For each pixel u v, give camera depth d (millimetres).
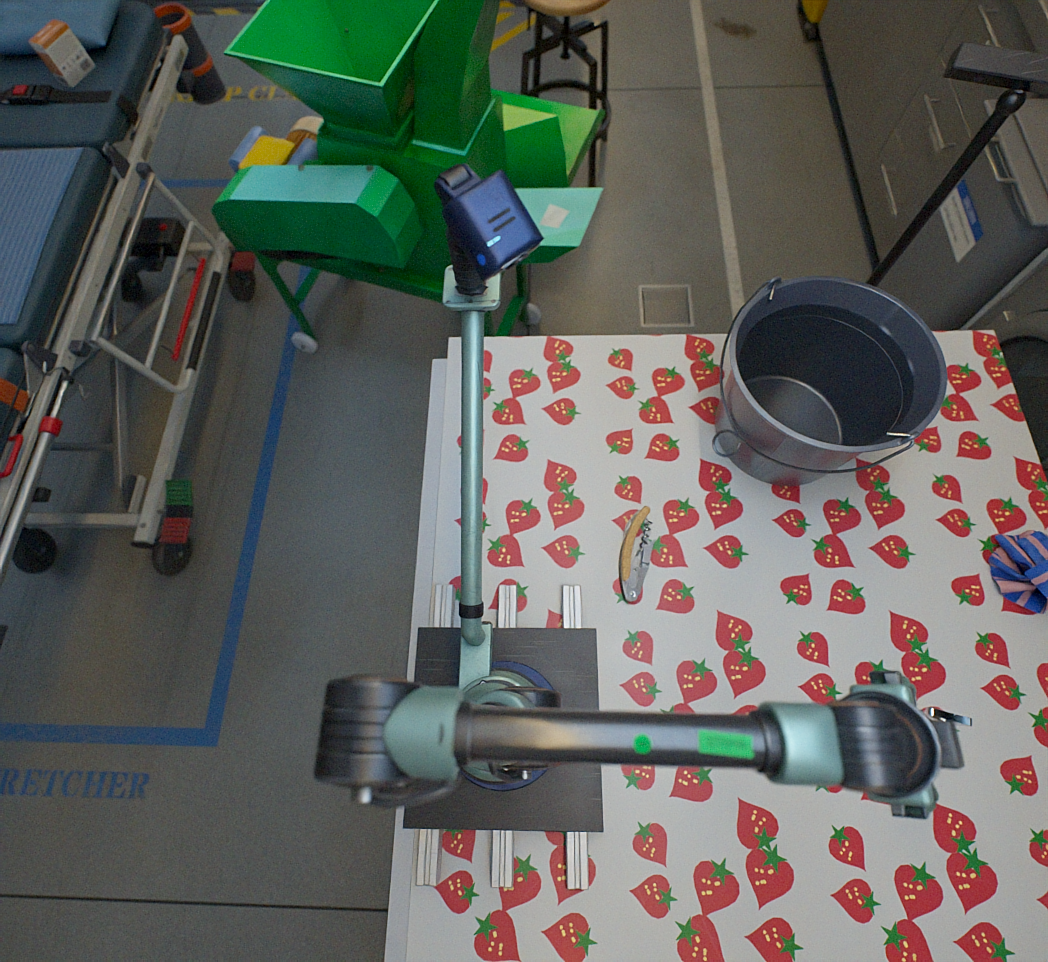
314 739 1688
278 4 1133
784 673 912
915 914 791
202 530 1942
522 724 335
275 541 1918
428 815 823
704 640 935
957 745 405
